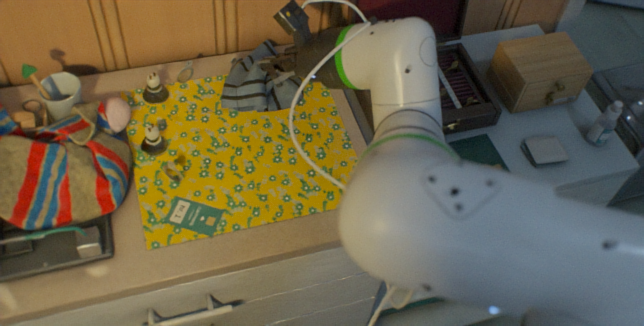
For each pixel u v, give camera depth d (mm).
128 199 1089
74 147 1031
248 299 1156
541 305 560
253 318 1228
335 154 1180
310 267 1130
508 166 1224
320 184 1137
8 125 1082
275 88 1249
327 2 1307
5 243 925
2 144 992
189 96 1234
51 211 1006
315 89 1271
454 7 1317
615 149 1271
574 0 1511
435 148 626
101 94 1221
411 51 942
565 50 1296
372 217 544
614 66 2598
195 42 1286
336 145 1192
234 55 1311
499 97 1329
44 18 1139
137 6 1178
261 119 1215
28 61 1201
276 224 1083
